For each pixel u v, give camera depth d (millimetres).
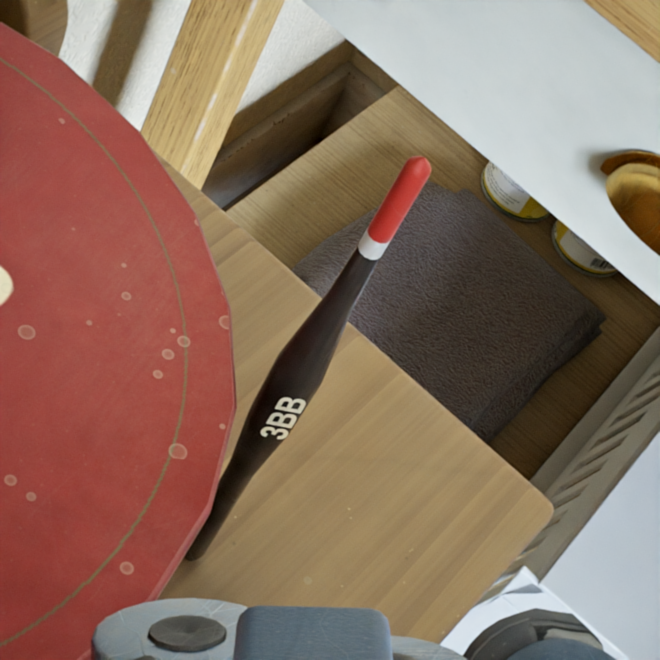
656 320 1626
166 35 1375
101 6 1237
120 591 380
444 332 1474
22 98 453
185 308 431
